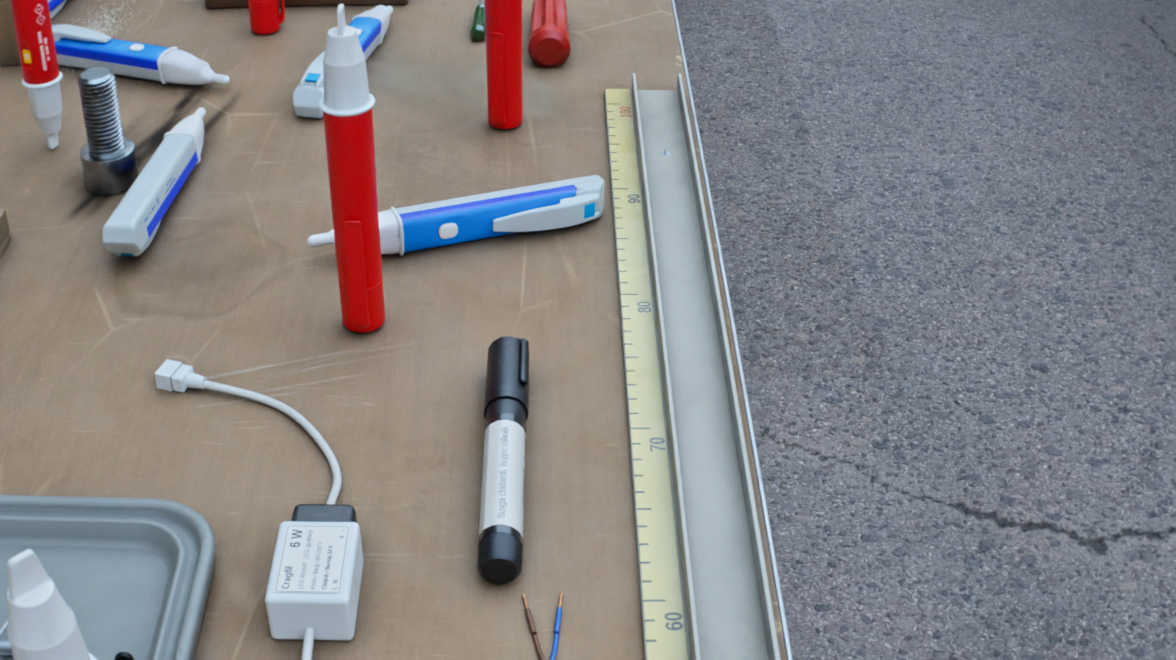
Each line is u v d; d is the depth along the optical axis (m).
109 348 0.668
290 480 0.596
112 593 0.536
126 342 0.672
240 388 0.645
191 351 0.667
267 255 0.735
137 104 0.874
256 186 0.792
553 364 0.663
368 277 0.662
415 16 0.982
